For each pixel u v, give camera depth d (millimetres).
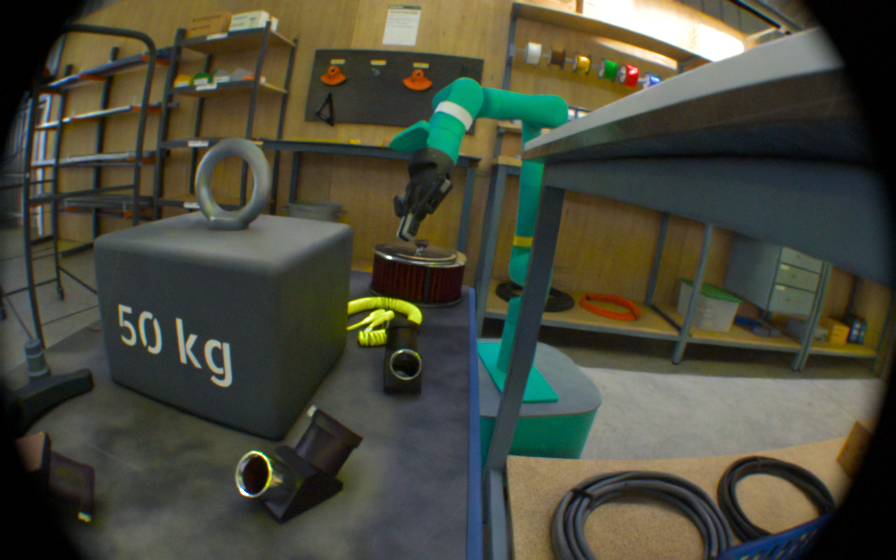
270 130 2508
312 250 338
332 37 2327
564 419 981
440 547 230
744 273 2232
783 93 86
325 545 216
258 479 240
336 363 463
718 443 1306
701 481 793
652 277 2539
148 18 2262
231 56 2371
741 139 132
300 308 322
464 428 375
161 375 299
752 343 2020
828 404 1553
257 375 289
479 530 256
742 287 2241
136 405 296
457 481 300
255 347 283
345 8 2267
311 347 363
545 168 726
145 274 275
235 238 326
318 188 2595
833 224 97
